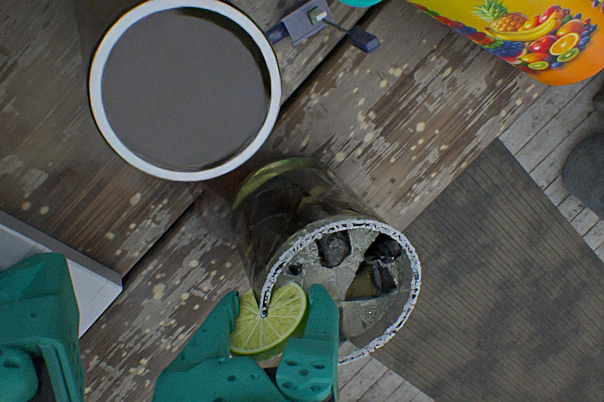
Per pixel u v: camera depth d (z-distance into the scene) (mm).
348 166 372
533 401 2042
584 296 1880
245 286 388
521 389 1994
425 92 366
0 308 240
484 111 386
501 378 1934
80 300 336
